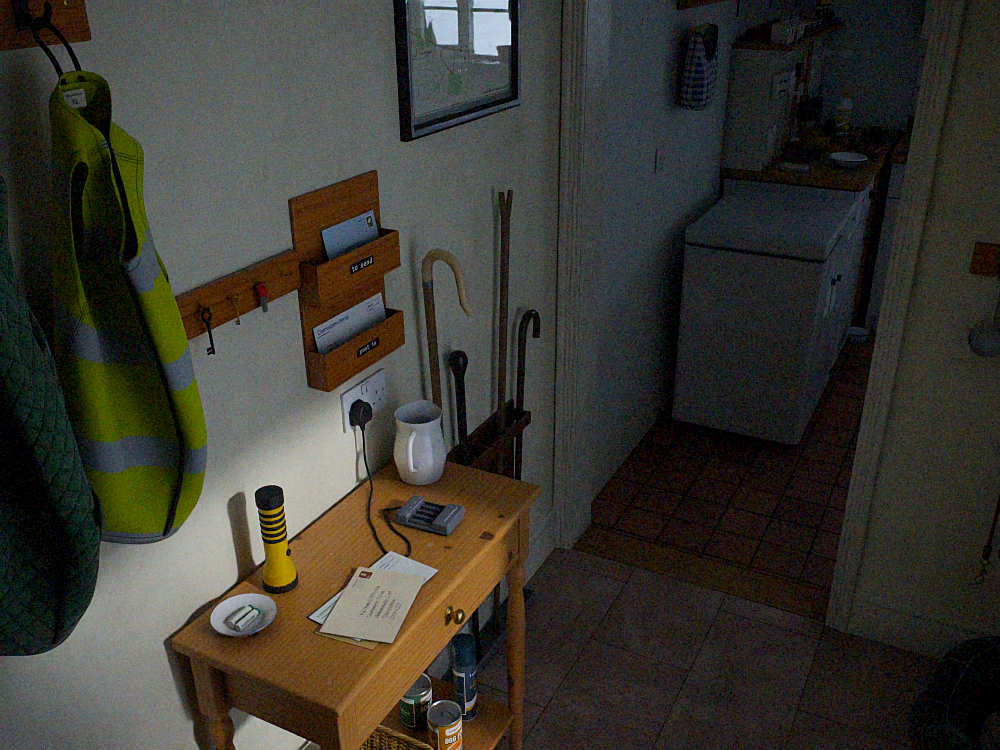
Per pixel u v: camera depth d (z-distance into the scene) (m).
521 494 1.936
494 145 2.241
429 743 2.067
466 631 2.606
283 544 1.622
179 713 1.622
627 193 3.135
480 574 1.825
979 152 2.120
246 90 1.478
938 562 2.542
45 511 1.138
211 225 1.467
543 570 3.011
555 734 2.392
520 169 2.390
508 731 2.401
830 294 3.667
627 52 2.890
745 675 2.580
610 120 2.873
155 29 1.300
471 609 1.819
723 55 3.842
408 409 1.983
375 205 1.836
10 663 1.289
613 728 2.409
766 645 2.689
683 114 3.516
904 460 2.476
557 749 2.347
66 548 1.147
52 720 1.374
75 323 1.157
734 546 3.127
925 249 2.251
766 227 3.528
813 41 4.250
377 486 1.967
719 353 3.652
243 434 1.631
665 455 3.680
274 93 1.535
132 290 1.143
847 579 2.673
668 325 3.888
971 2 2.017
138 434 1.294
